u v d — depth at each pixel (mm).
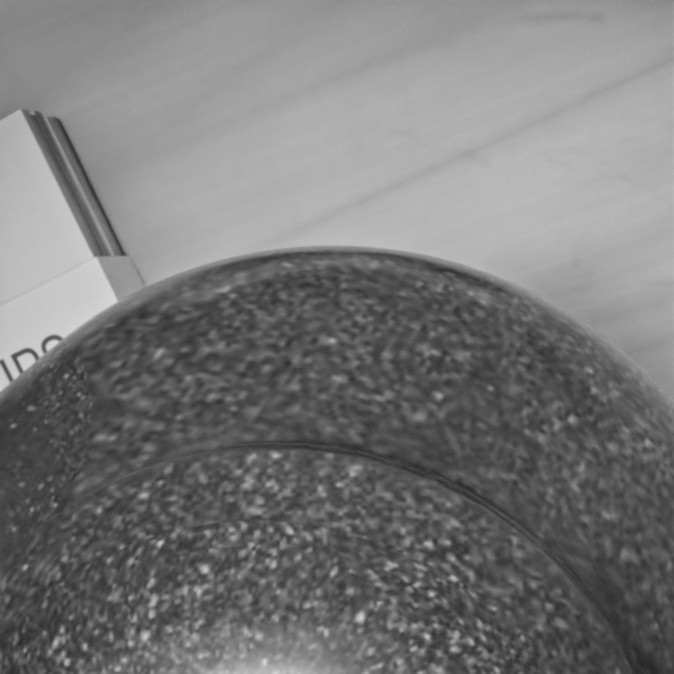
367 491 94
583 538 106
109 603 90
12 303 258
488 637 90
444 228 245
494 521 95
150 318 116
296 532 91
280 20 242
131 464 105
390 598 89
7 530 110
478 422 107
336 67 242
